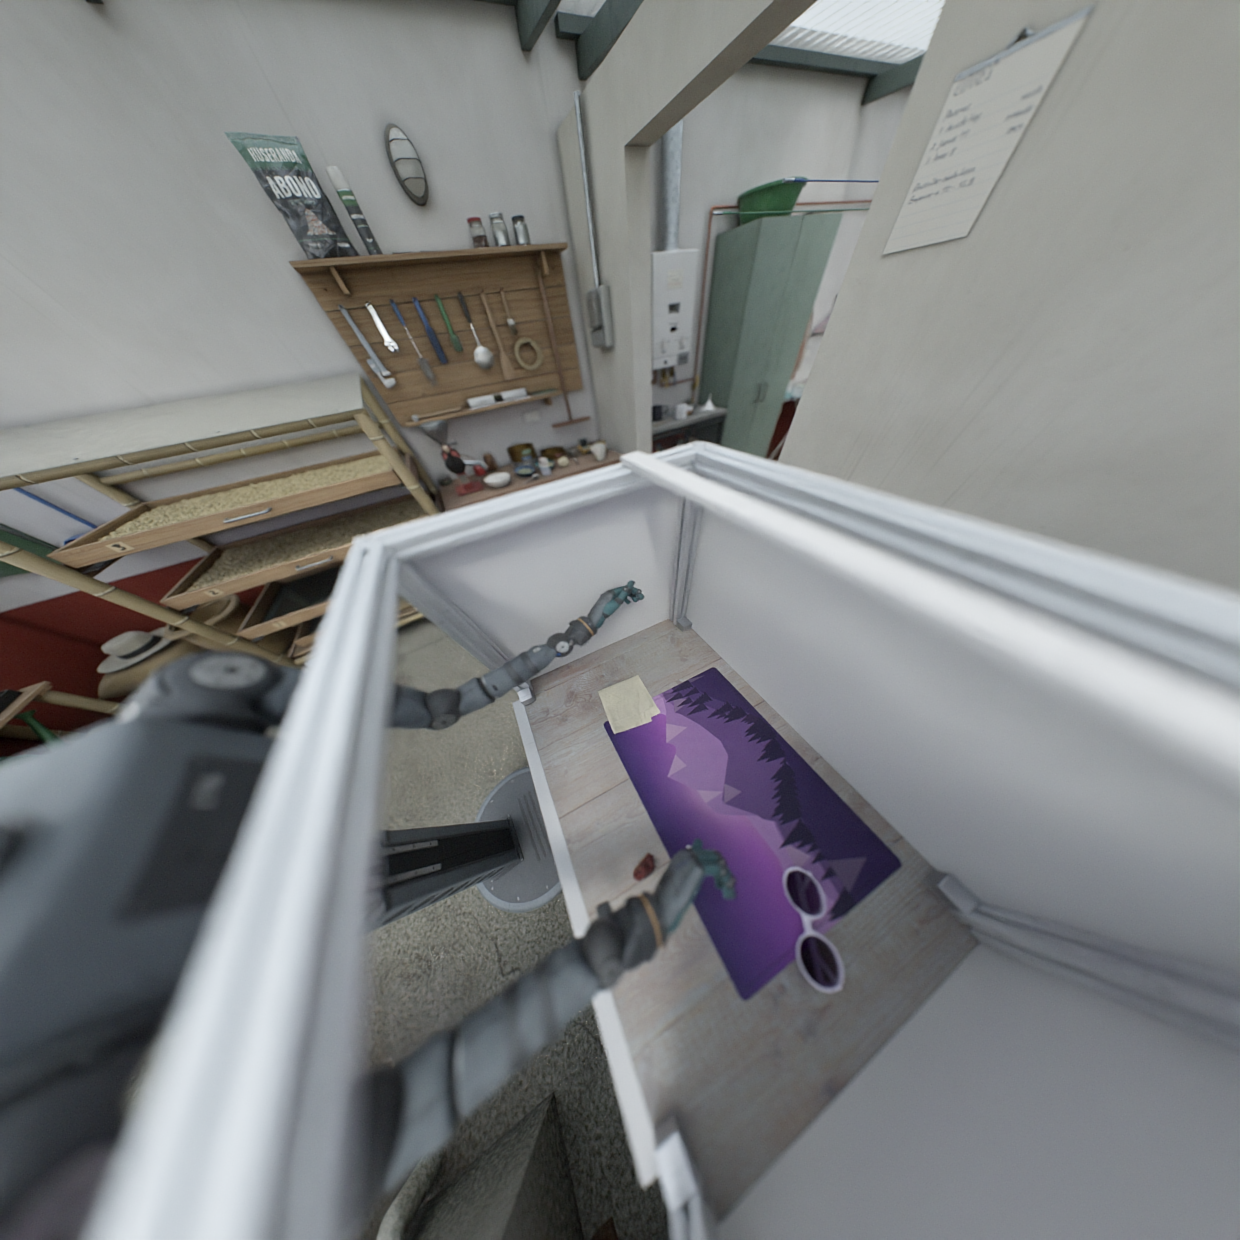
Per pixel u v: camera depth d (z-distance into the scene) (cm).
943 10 48.8
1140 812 25.2
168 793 21.6
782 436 334.5
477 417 186.5
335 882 13.8
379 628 28.3
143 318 113.8
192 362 125.4
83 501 137.4
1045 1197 23.0
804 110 159.2
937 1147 28.2
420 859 58.9
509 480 181.5
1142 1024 28.0
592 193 126.8
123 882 17.9
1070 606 21.2
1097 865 29.5
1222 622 16.7
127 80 87.5
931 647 33.7
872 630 39.1
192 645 172.5
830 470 98.6
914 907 46.2
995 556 23.1
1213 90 37.4
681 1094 37.3
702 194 163.4
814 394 91.8
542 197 138.4
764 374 224.9
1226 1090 22.8
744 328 192.7
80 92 86.0
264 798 15.8
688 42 77.5
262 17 89.9
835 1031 39.2
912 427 76.4
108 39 83.4
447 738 147.6
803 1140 34.0
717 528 58.1
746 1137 34.9
